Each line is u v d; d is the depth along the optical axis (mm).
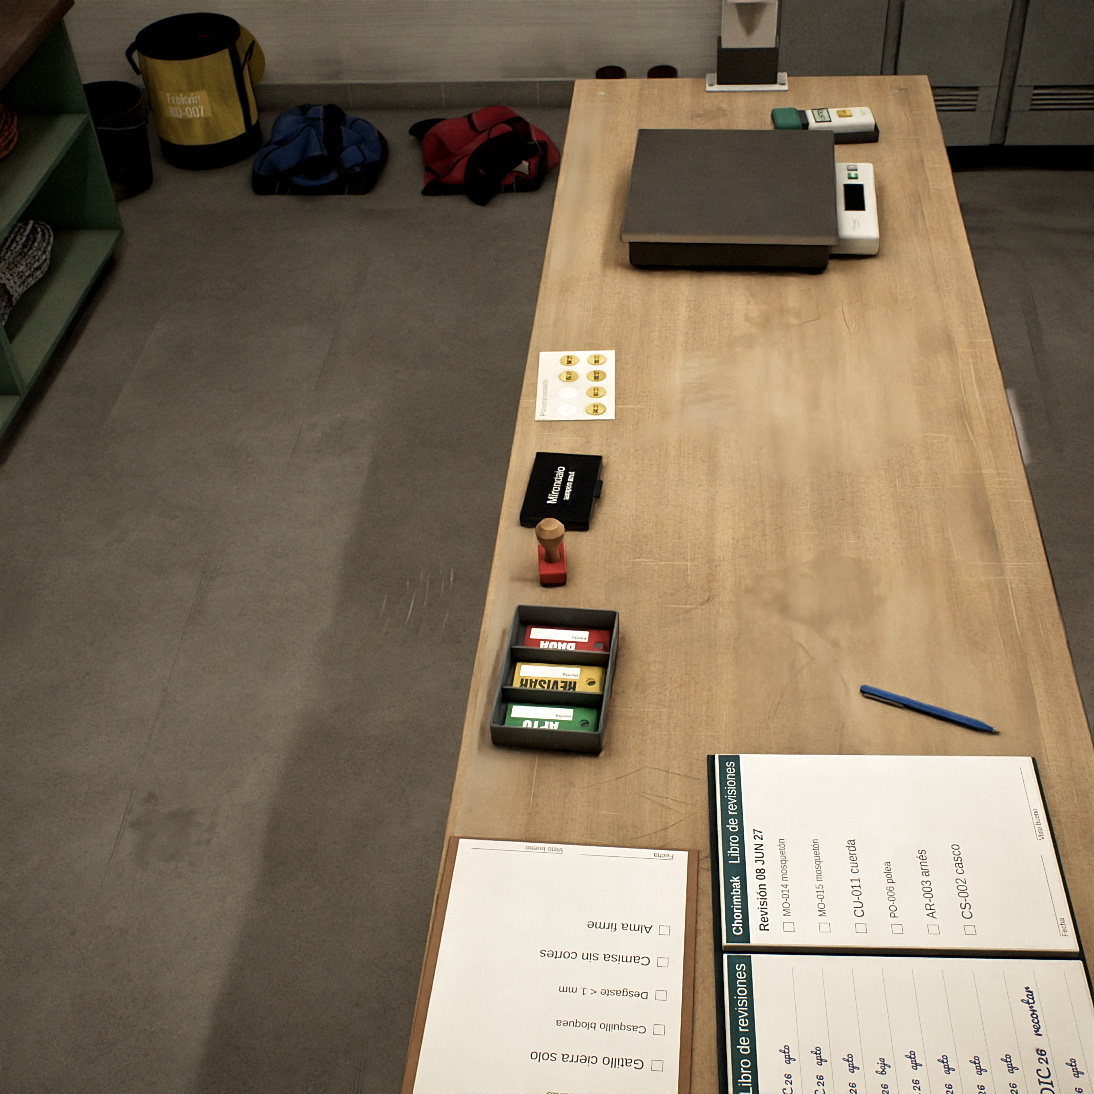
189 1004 2213
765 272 2014
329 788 2512
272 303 3703
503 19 4301
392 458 3196
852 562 1566
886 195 2156
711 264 2011
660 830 1315
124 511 3108
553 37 4325
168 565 2970
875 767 1338
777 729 1397
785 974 1184
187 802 2506
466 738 1410
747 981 1181
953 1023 1144
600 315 1955
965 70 3735
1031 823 1282
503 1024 1174
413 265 3805
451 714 2625
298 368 3477
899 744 1375
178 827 2467
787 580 1551
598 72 4237
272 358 3515
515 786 1362
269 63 4462
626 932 1232
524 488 1690
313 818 2466
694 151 2149
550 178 4121
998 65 3718
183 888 2373
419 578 2900
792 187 2052
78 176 3720
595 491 1657
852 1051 1131
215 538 3026
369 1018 2179
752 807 1312
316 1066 2125
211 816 2481
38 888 2388
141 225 4045
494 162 3993
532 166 3993
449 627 2792
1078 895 1241
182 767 2566
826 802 1312
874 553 1575
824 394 1795
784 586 1544
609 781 1361
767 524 1620
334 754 2569
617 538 1616
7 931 2329
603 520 1640
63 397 3440
